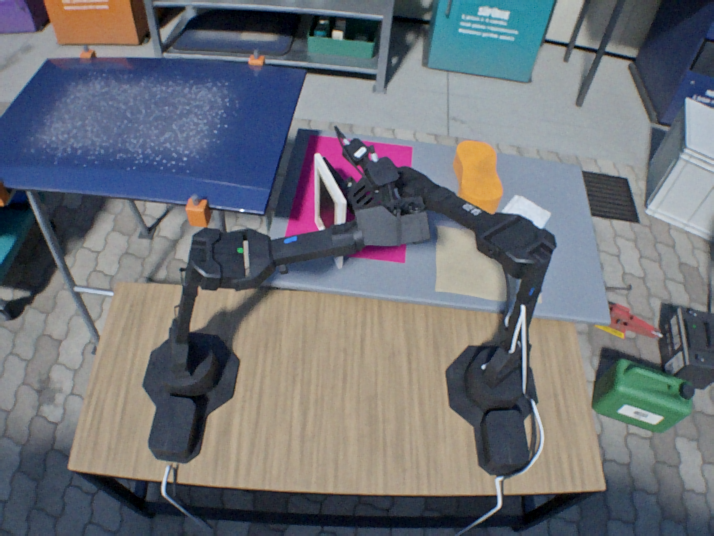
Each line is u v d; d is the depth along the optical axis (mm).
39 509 1431
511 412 1093
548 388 1188
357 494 1053
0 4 2725
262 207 1107
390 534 1500
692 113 2128
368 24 2709
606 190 2400
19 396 1632
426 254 1310
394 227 836
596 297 1273
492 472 1062
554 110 2713
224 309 1248
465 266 1295
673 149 2205
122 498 1224
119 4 2595
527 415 1138
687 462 1665
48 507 1439
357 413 1127
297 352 1199
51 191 1105
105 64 1368
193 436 1047
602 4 2794
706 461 1667
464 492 1044
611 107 2788
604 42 2417
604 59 3089
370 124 2523
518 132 2577
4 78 2635
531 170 1514
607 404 1680
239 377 1153
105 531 1424
